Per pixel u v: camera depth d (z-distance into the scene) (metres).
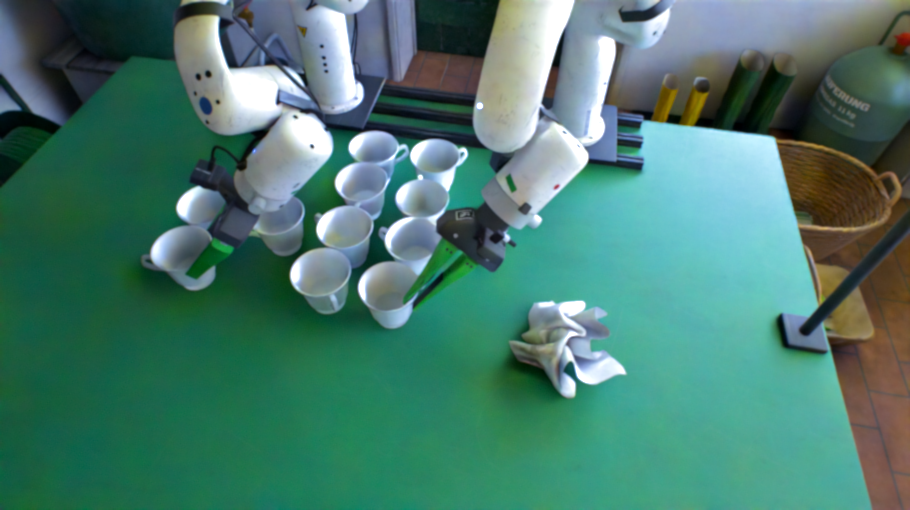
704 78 2.136
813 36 2.050
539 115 0.704
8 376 0.815
